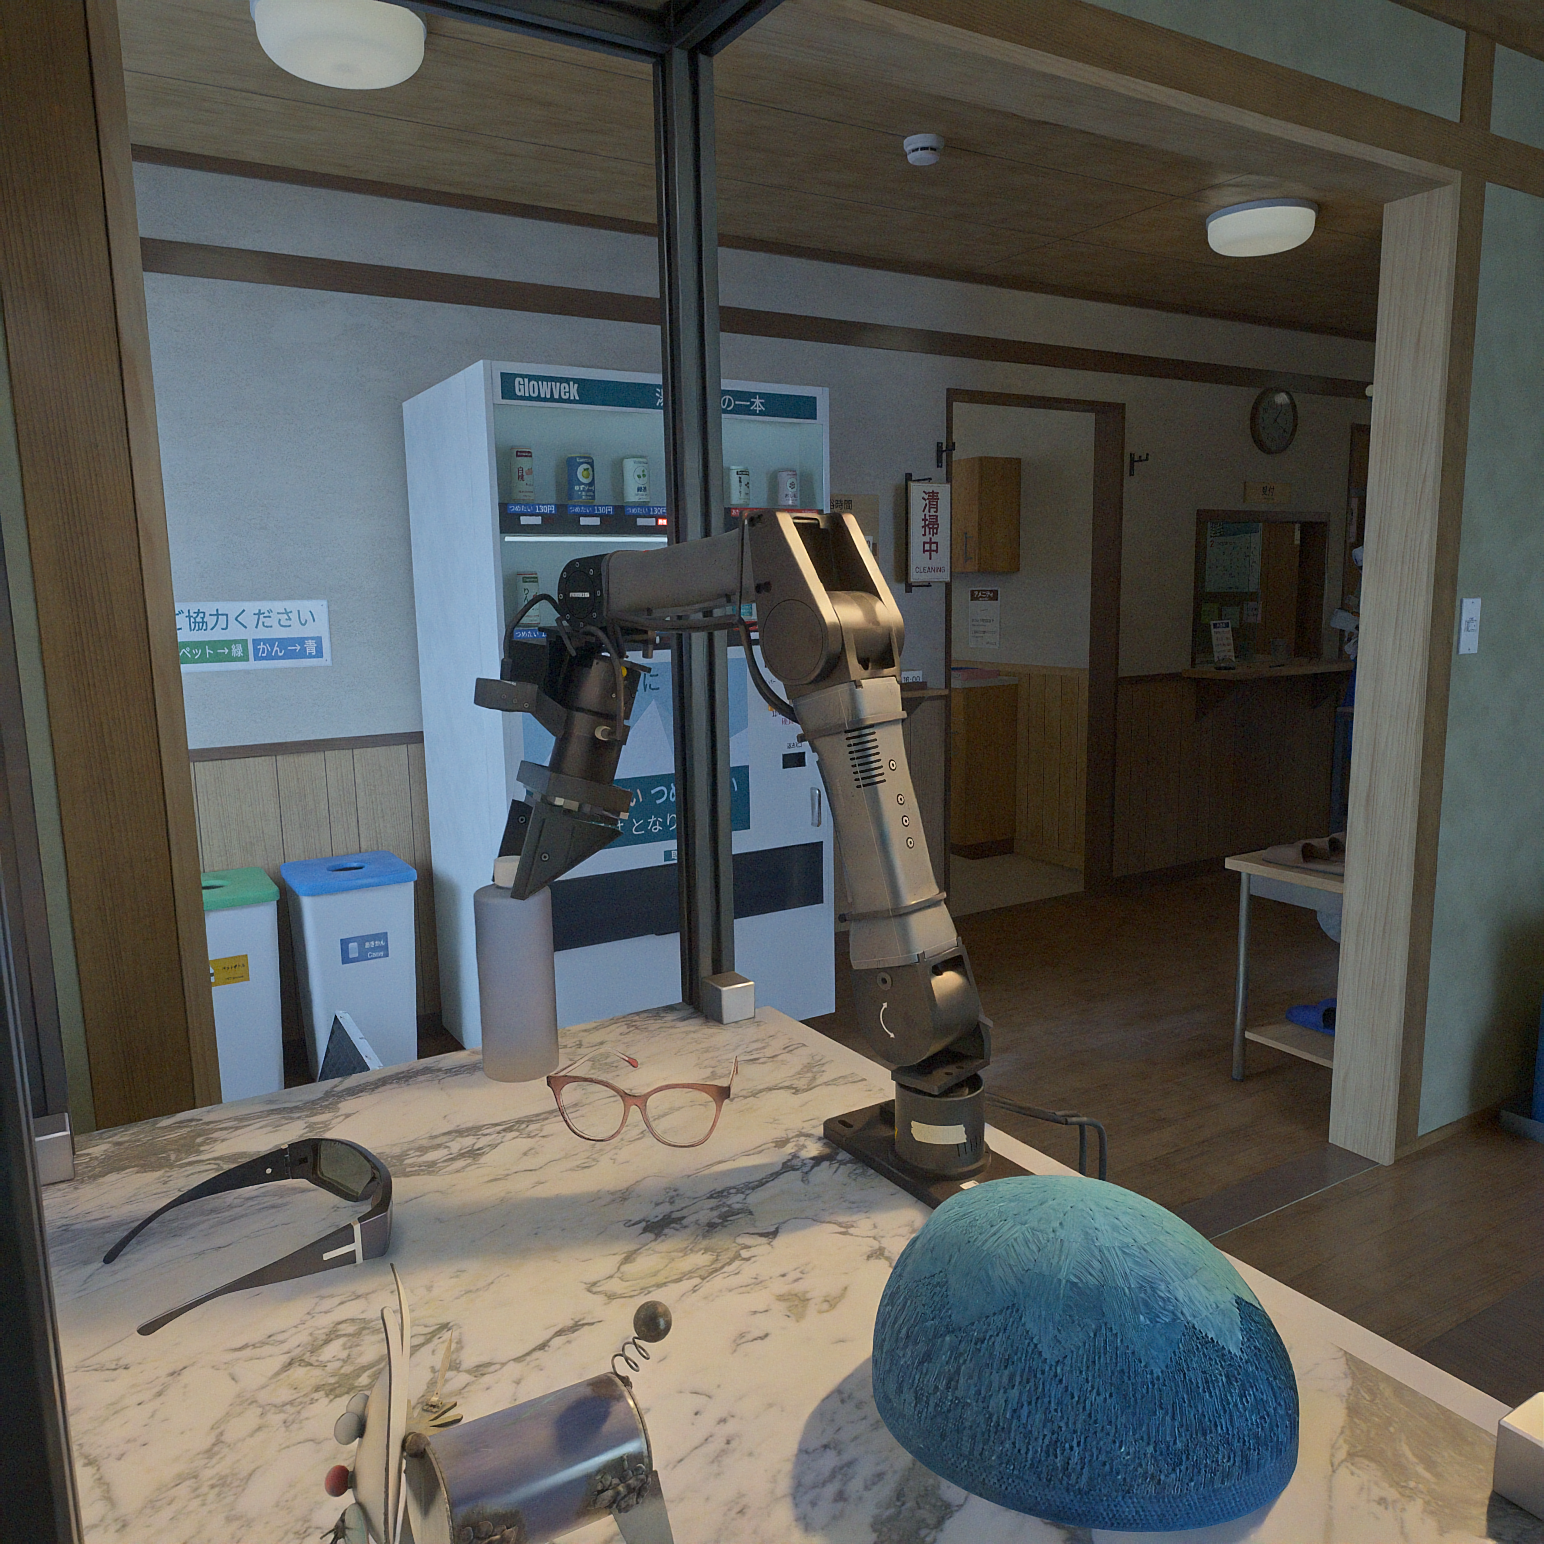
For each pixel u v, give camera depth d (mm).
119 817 1291
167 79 2538
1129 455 4774
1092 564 4915
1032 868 5533
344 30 2154
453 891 3316
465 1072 1015
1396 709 2563
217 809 3195
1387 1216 2478
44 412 1210
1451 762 2637
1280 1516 519
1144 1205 575
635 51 1018
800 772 3272
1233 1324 534
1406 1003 2655
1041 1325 527
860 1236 748
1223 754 5304
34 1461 145
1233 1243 2388
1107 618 4874
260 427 3133
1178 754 5150
